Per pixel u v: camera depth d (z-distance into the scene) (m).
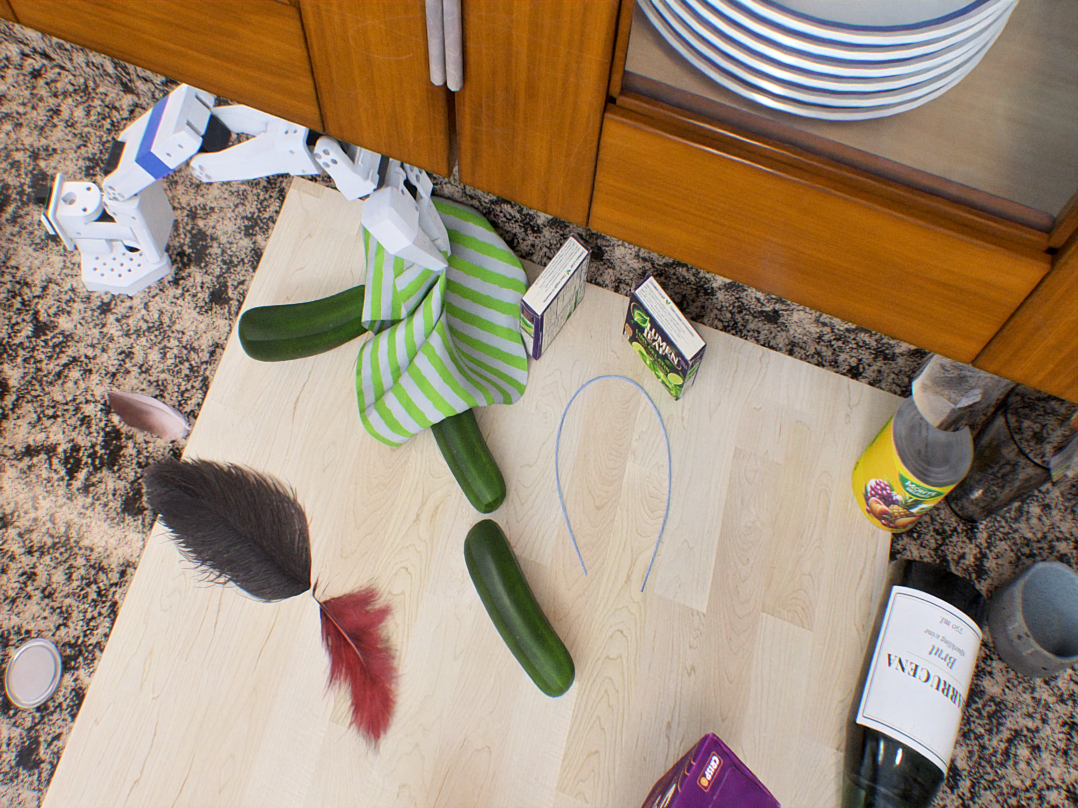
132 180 0.827
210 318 0.952
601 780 0.808
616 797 0.803
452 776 0.804
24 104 1.036
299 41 0.365
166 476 0.885
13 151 1.014
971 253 0.330
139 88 1.028
